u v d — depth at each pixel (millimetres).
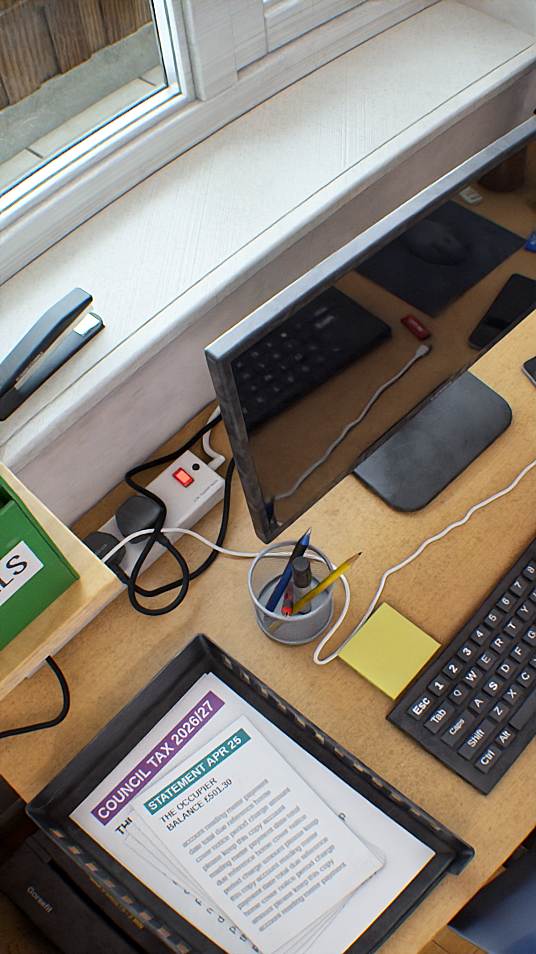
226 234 853
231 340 566
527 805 780
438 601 884
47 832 732
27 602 439
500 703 813
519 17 1005
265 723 830
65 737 838
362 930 729
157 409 933
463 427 962
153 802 793
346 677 853
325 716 836
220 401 613
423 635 858
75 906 1085
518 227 752
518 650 836
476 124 1049
